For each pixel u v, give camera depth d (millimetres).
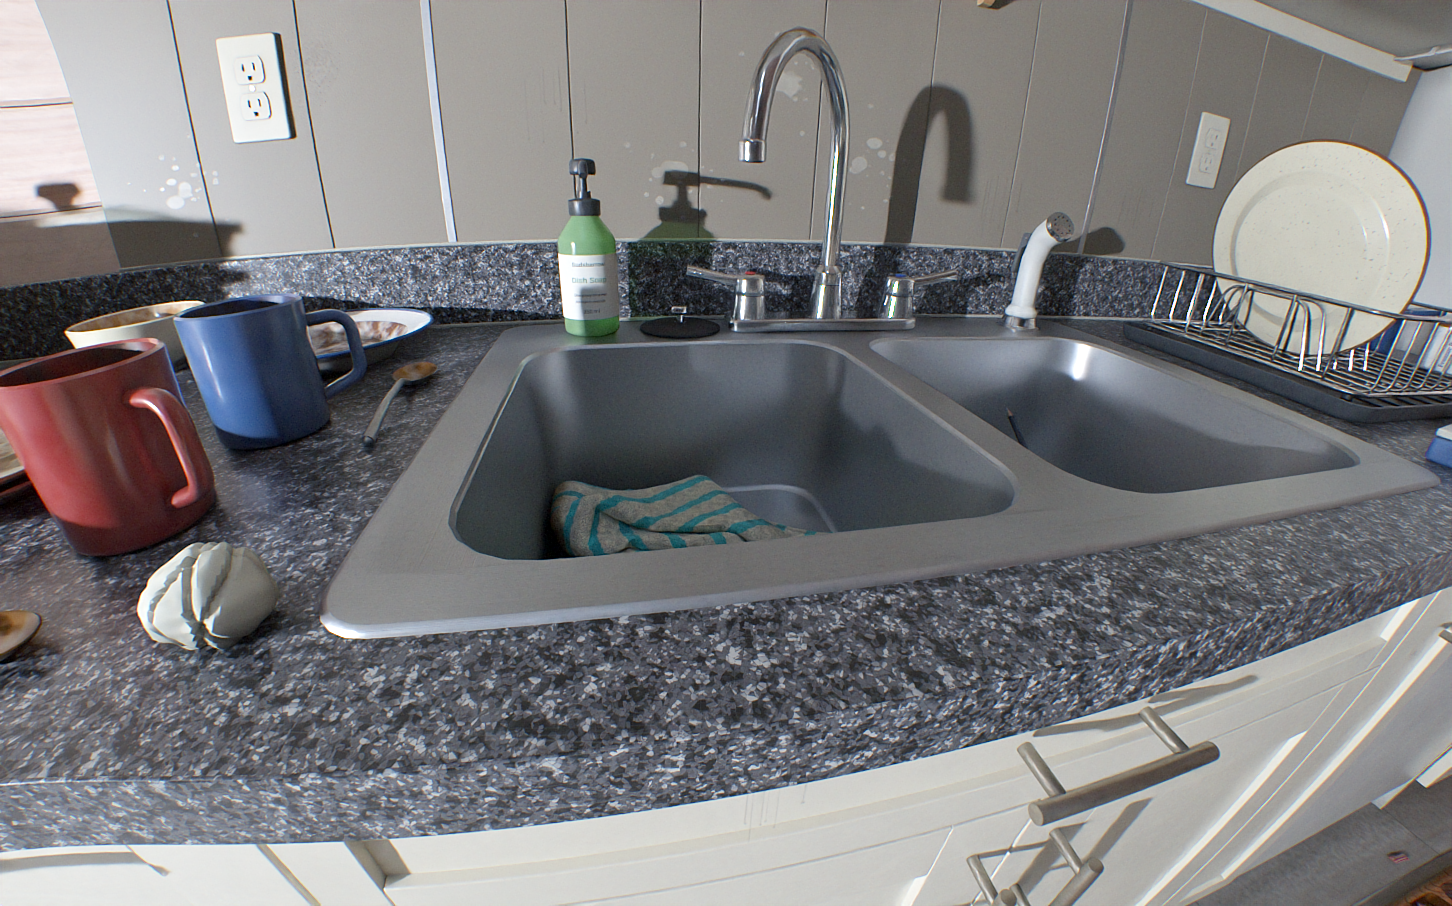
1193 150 754
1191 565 251
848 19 602
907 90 651
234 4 469
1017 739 300
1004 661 198
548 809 172
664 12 566
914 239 744
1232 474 496
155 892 229
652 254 675
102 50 454
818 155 670
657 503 561
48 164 490
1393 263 444
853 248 720
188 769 142
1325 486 323
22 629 176
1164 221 804
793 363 628
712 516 524
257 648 189
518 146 601
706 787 182
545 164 616
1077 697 207
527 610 214
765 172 668
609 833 261
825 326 654
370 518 274
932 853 335
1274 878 800
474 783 159
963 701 189
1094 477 673
